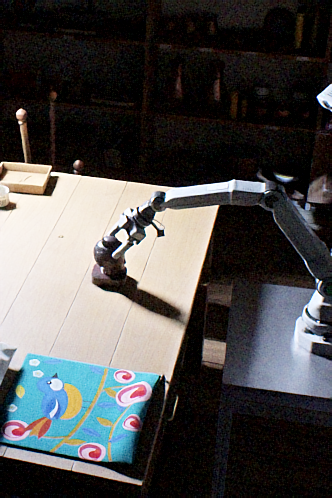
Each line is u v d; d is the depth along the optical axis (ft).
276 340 10.938
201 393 13.528
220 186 10.445
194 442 12.723
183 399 13.423
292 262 16.335
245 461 12.394
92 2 18.426
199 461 12.405
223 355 14.236
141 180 18.534
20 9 18.766
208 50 17.128
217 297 15.493
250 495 11.902
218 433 10.598
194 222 12.323
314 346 10.682
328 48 16.516
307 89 17.639
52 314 10.678
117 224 11.049
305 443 12.654
